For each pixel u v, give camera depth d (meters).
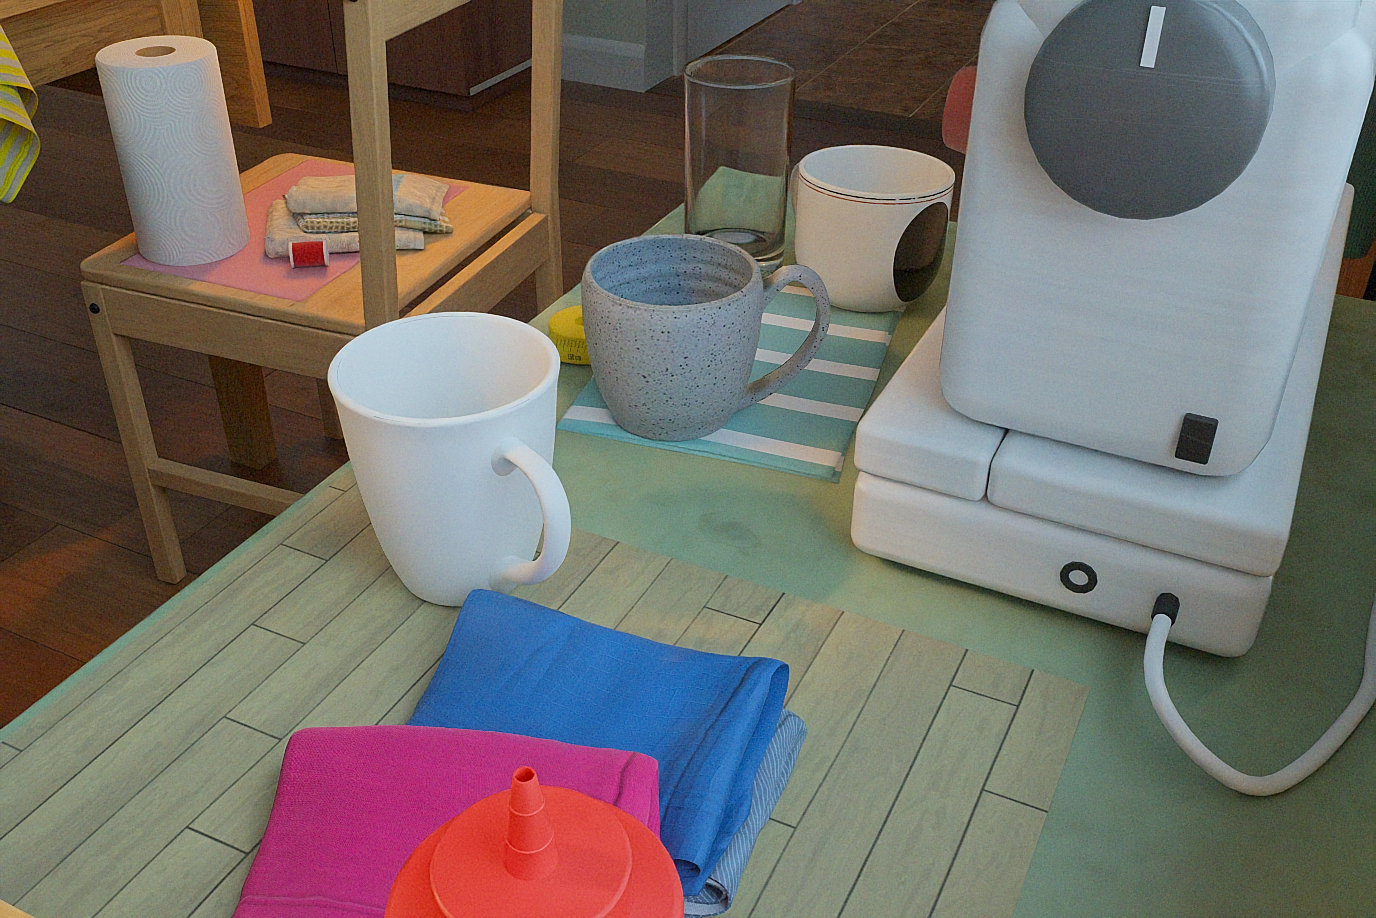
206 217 1.490
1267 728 0.509
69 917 0.430
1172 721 0.483
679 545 0.603
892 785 0.481
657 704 0.478
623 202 2.852
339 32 3.349
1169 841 0.462
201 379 2.201
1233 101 0.409
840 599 0.572
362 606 0.562
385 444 0.502
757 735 0.468
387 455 0.505
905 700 0.518
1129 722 0.511
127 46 1.451
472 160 3.052
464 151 3.100
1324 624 0.561
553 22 1.557
